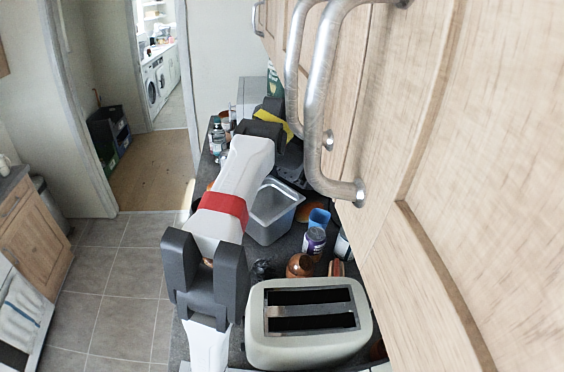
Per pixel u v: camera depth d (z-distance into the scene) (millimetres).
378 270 144
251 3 1200
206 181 1065
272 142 377
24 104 1304
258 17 1163
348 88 179
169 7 4703
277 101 461
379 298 141
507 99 60
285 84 191
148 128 3295
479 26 65
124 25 2413
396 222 126
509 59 56
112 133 2587
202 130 1661
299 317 454
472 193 81
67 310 1332
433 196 105
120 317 1376
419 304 101
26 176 1165
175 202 2265
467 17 69
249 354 457
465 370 65
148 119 3226
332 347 406
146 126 3270
